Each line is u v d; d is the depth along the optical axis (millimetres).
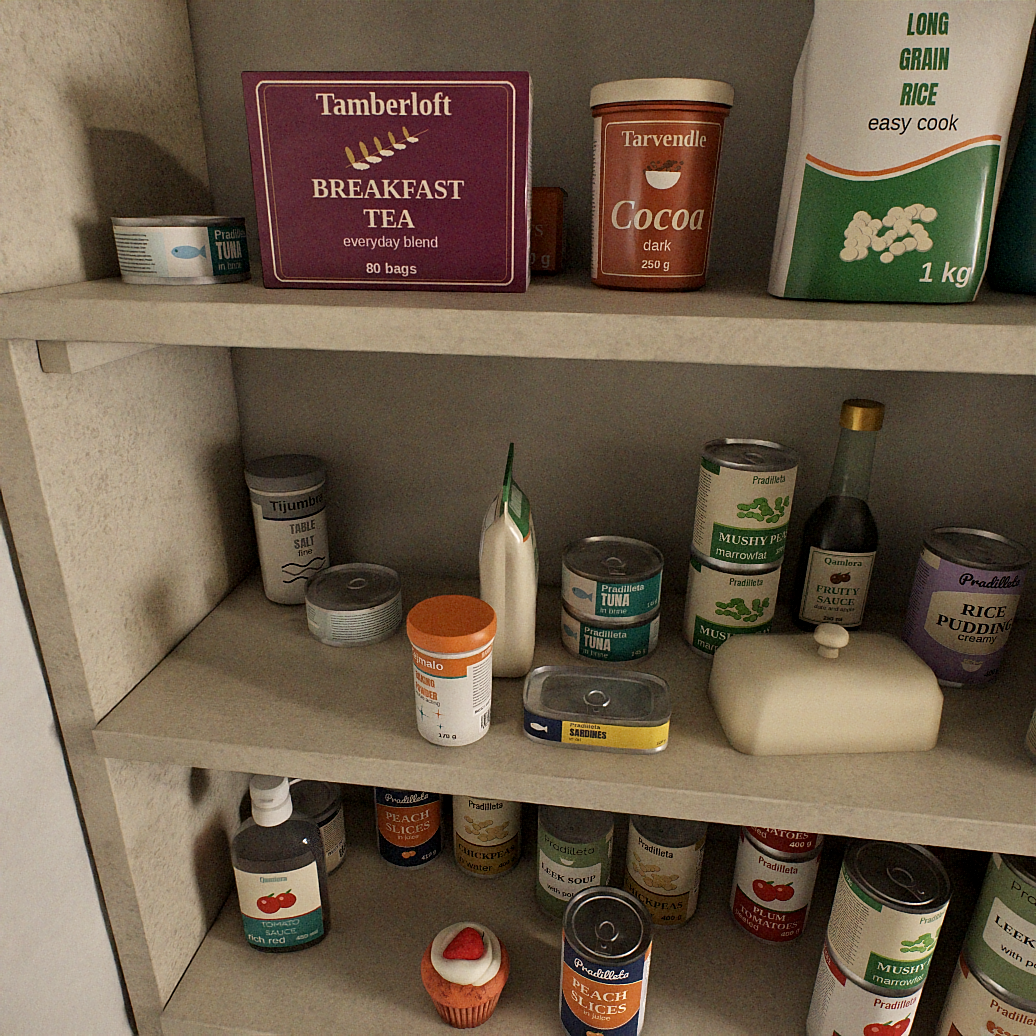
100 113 529
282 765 543
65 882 599
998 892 573
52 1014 594
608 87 458
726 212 629
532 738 548
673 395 692
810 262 446
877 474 693
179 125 622
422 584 770
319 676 621
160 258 496
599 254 501
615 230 485
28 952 565
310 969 713
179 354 642
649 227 475
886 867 588
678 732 560
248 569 789
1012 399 653
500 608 598
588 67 607
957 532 639
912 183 421
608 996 618
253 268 624
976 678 610
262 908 698
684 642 672
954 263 435
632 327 400
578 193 640
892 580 727
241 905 706
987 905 586
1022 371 383
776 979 708
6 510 508
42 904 575
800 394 675
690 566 652
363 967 715
